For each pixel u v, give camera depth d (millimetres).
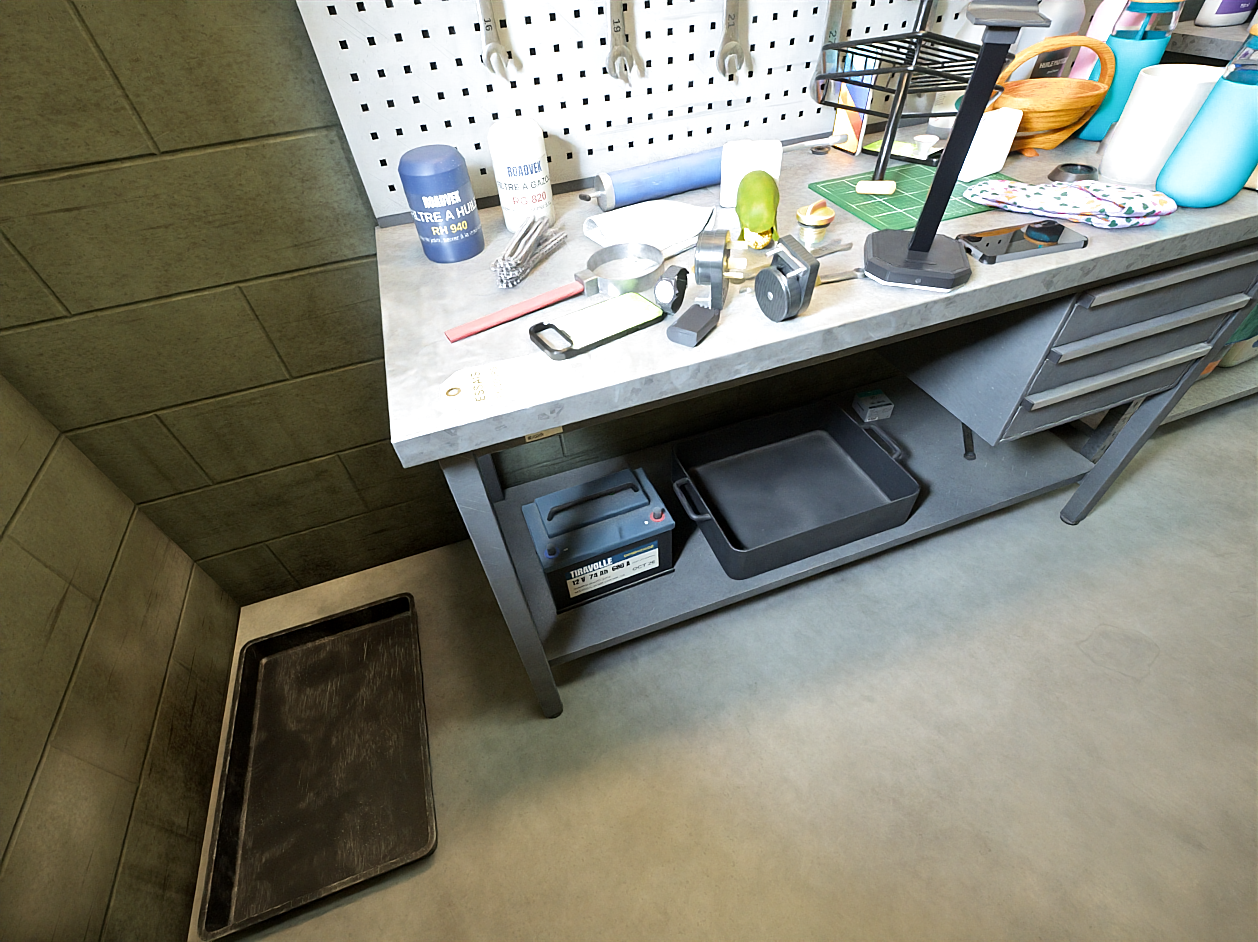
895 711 1167
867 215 860
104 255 878
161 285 930
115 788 924
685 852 1020
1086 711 1142
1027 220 819
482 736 1188
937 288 691
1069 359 952
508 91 891
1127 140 864
